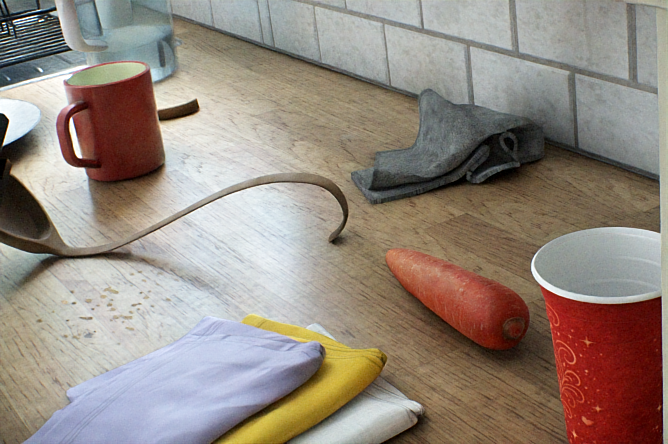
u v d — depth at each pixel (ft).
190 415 2.001
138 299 2.689
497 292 2.237
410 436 2.050
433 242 2.813
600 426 1.844
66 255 2.956
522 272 2.610
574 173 3.136
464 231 2.855
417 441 2.033
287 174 2.840
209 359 2.228
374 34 4.012
